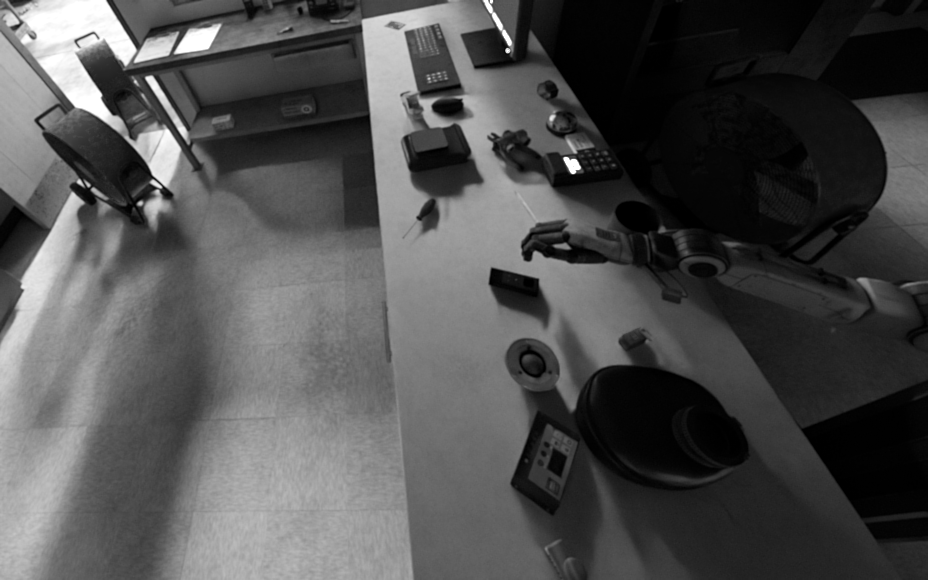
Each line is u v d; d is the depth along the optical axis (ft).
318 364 6.151
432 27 5.638
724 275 2.374
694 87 6.654
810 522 1.953
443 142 3.881
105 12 19.050
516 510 2.193
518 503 2.210
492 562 2.080
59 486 5.742
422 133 4.025
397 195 3.832
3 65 8.927
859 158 4.415
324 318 6.627
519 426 2.440
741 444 1.923
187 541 5.029
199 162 9.884
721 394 2.348
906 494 2.314
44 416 6.474
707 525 2.015
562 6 8.520
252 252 7.831
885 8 8.680
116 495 5.522
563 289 2.932
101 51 10.067
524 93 4.433
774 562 1.893
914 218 5.828
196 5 8.568
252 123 9.478
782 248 5.780
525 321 2.837
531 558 2.061
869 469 2.513
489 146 4.013
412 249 3.407
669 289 2.309
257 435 5.666
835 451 2.916
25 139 9.163
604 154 3.506
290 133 10.074
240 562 4.791
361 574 4.514
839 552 1.874
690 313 2.662
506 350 2.737
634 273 2.906
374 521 4.794
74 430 6.229
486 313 2.929
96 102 13.232
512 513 2.188
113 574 4.957
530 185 3.601
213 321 7.001
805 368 4.937
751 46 6.187
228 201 8.905
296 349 6.375
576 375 2.557
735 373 2.400
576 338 2.699
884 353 4.881
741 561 1.916
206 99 10.313
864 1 5.621
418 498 2.310
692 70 6.426
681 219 6.369
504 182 3.681
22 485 5.850
